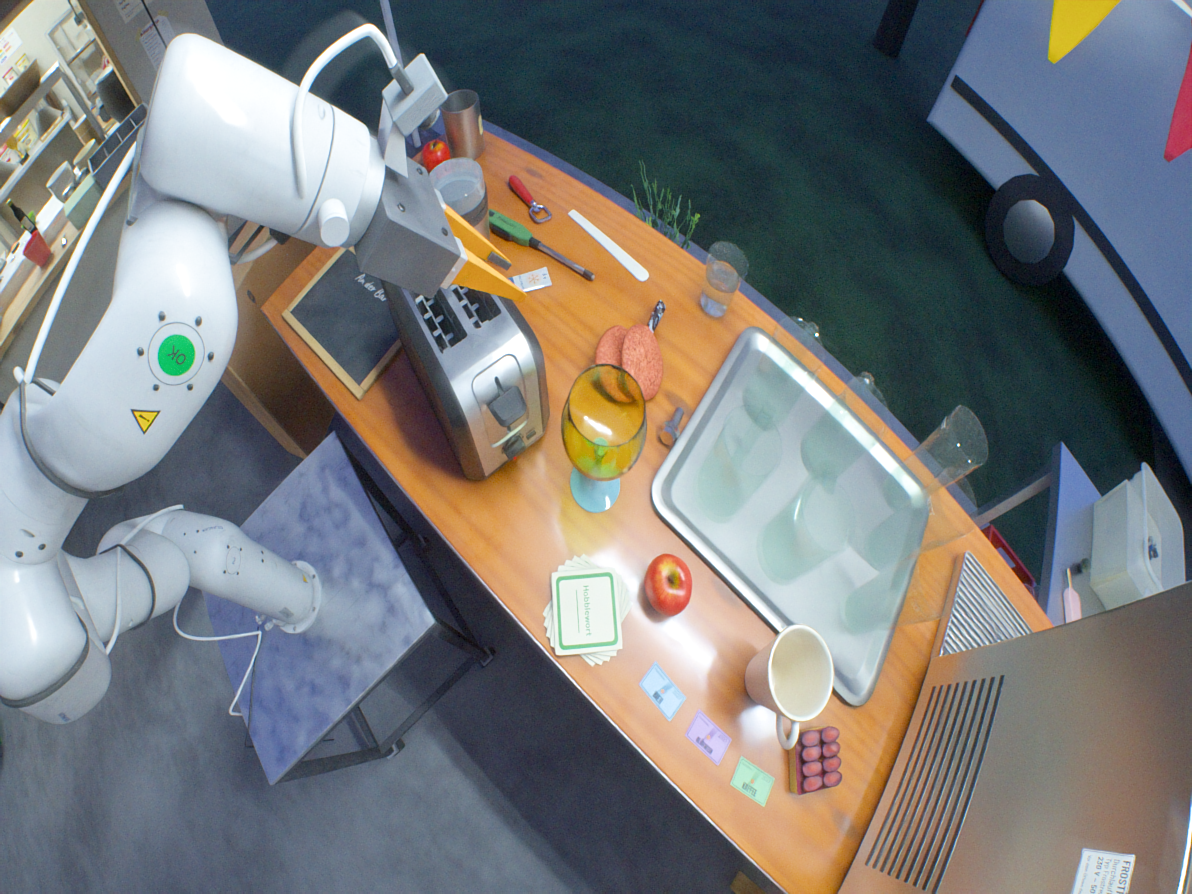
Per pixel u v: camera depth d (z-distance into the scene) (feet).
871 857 1.349
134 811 4.302
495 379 1.737
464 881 4.149
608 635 1.868
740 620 1.880
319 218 0.736
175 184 0.540
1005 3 3.864
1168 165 2.462
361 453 5.797
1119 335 4.477
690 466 2.119
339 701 2.461
